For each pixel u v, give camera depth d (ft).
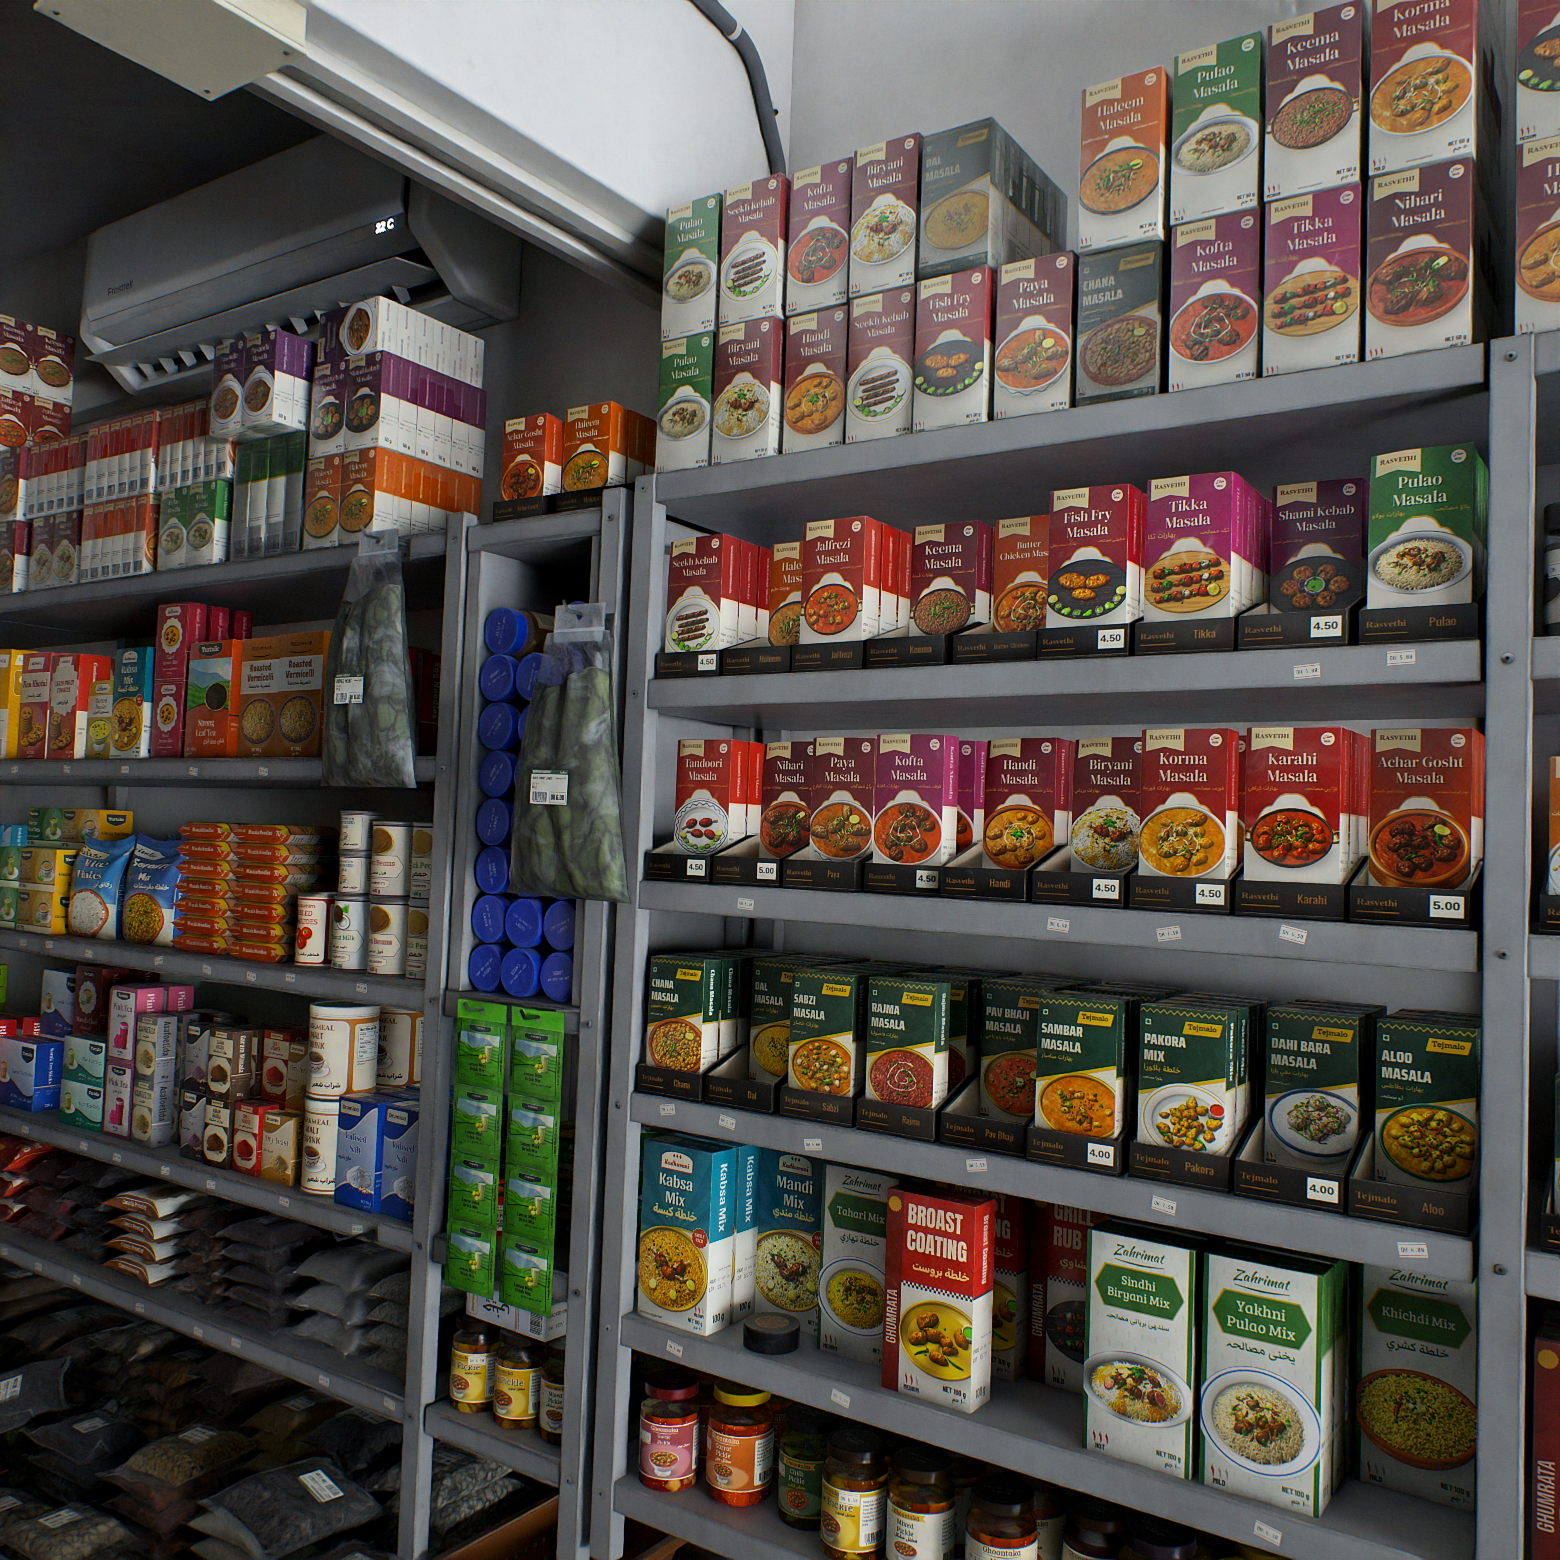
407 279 7.168
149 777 7.247
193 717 7.174
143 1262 7.197
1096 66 5.524
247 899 6.812
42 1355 8.070
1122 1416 4.128
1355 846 4.035
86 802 9.551
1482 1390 3.544
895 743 4.748
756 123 6.151
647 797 5.323
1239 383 4.073
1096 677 4.273
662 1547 5.898
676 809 5.401
